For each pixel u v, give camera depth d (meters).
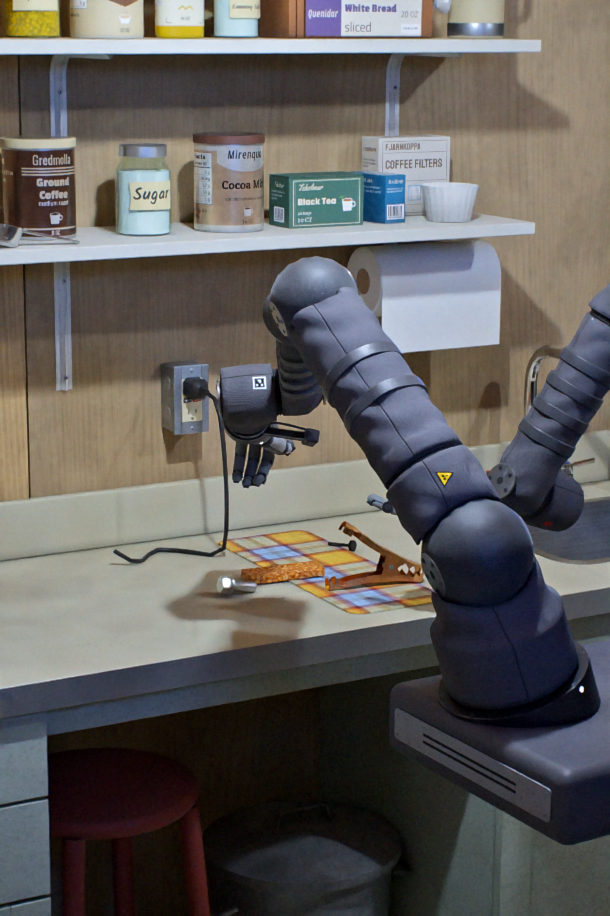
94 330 2.982
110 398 3.018
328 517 3.235
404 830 3.103
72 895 2.702
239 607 2.740
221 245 2.790
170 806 2.750
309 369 2.129
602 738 1.973
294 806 3.012
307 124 3.090
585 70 3.329
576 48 3.311
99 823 2.693
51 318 2.944
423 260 3.105
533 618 1.991
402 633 2.683
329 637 2.626
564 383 2.420
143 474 3.072
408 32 2.941
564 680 2.017
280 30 2.873
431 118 3.199
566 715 2.010
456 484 1.990
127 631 2.630
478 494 1.998
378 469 2.043
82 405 2.997
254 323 3.115
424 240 2.956
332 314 2.098
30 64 2.849
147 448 3.066
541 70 3.286
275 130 3.065
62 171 2.753
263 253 3.098
